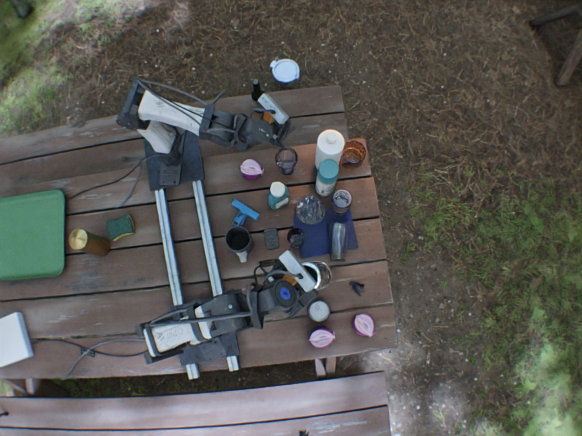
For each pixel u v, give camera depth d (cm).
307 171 147.9
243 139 106.9
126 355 135.0
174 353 92.7
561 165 227.1
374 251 142.0
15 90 240.2
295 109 187.6
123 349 135.4
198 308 81.1
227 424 162.2
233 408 161.3
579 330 206.7
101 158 183.6
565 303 210.1
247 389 163.0
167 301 138.8
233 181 147.3
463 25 247.0
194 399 162.0
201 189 143.6
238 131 106.6
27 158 184.7
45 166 183.2
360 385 163.0
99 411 160.4
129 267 141.2
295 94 189.2
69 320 137.3
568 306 209.6
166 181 142.7
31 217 144.9
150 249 142.5
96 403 161.1
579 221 219.8
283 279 81.2
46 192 145.0
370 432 158.9
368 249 142.2
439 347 206.8
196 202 142.7
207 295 139.2
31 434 157.3
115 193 146.8
